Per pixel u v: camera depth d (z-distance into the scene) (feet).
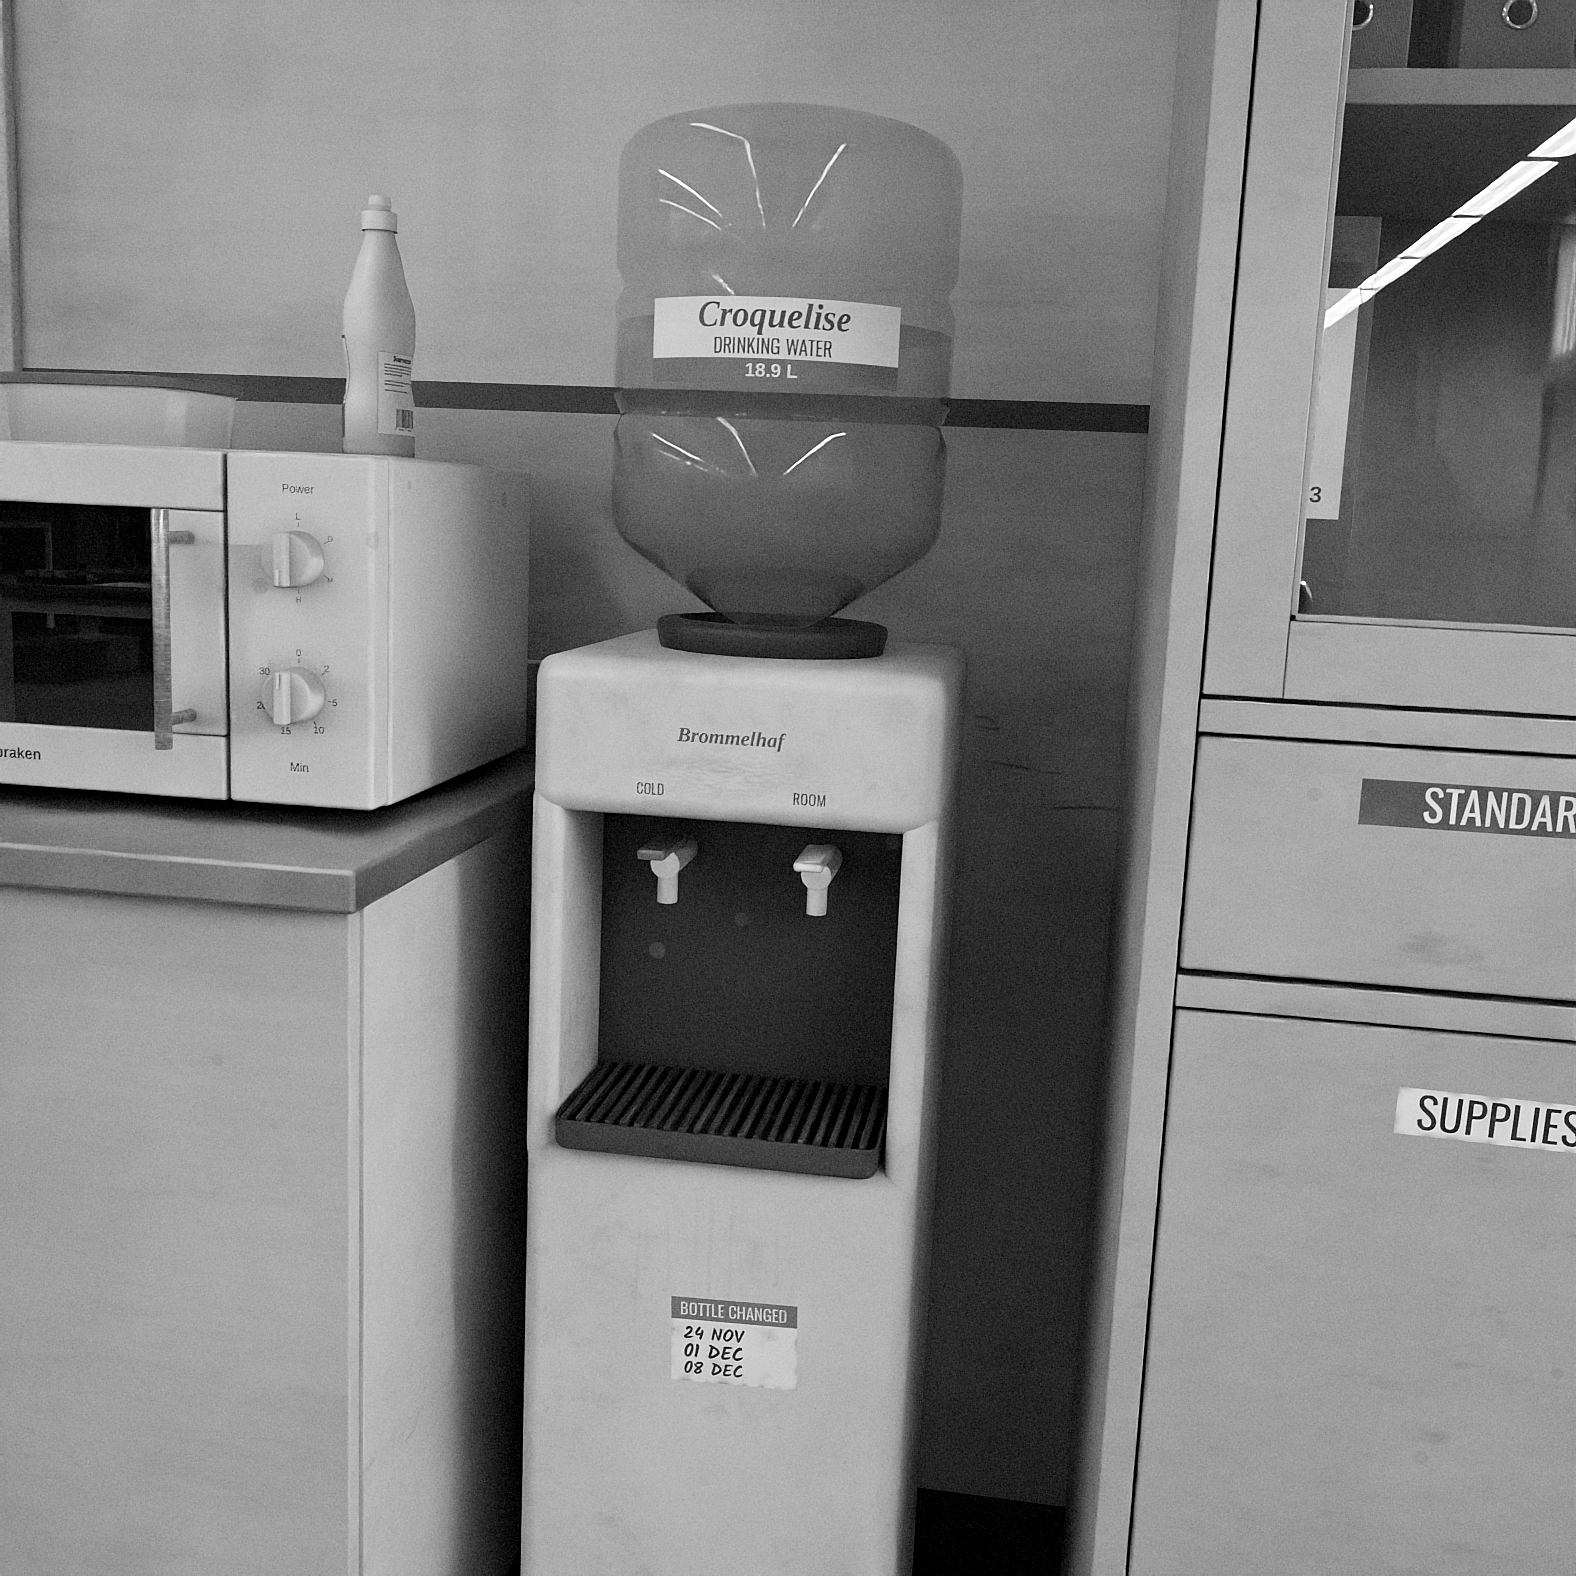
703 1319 4.208
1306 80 3.268
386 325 4.604
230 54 5.100
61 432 4.448
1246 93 3.290
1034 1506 5.412
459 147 5.031
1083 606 4.942
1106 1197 4.242
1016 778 5.054
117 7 5.134
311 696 3.820
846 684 3.908
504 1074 4.725
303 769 3.920
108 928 3.688
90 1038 3.738
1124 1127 3.728
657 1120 4.127
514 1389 5.035
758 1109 4.260
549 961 4.143
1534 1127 3.509
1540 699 3.377
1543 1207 3.533
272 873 3.531
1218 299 3.357
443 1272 4.327
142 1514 3.911
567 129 4.970
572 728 4.025
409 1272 4.081
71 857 3.602
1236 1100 3.604
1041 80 4.734
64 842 3.653
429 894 4.040
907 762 3.905
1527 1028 3.481
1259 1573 3.763
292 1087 3.675
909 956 3.990
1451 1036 3.510
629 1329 4.248
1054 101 4.737
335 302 5.167
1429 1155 3.555
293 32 5.058
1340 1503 3.707
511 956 4.715
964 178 4.809
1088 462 4.876
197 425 4.499
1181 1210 3.662
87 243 5.267
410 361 4.746
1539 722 3.383
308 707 3.820
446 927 4.173
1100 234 4.773
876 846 4.361
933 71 4.777
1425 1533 3.686
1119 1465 3.777
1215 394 3.386
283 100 5.095
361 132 5.072
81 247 5.273
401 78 5.027
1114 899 4.881
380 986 3.772
